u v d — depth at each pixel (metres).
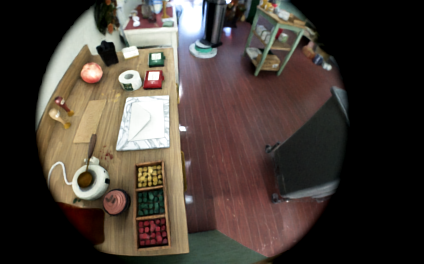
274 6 1.503
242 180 1.197
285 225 0.992
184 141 1.384
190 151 1.329
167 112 0.494
